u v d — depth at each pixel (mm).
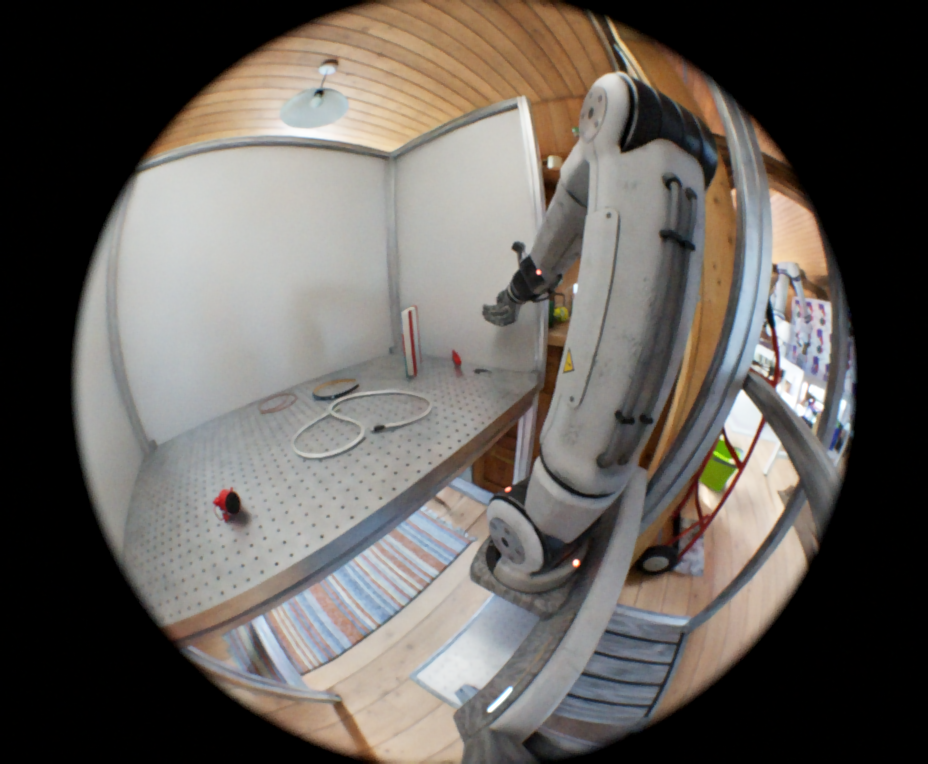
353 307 867
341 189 665
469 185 641
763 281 114
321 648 405
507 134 492
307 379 772
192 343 406
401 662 431
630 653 222
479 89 669
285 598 177
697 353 392
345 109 488
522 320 709
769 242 85
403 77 516
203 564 123
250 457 362
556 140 837
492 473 1140
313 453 398
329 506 285
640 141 72
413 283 923
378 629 555
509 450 1023
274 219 519
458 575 823
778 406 91
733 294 168
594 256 136
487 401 587
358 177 695
